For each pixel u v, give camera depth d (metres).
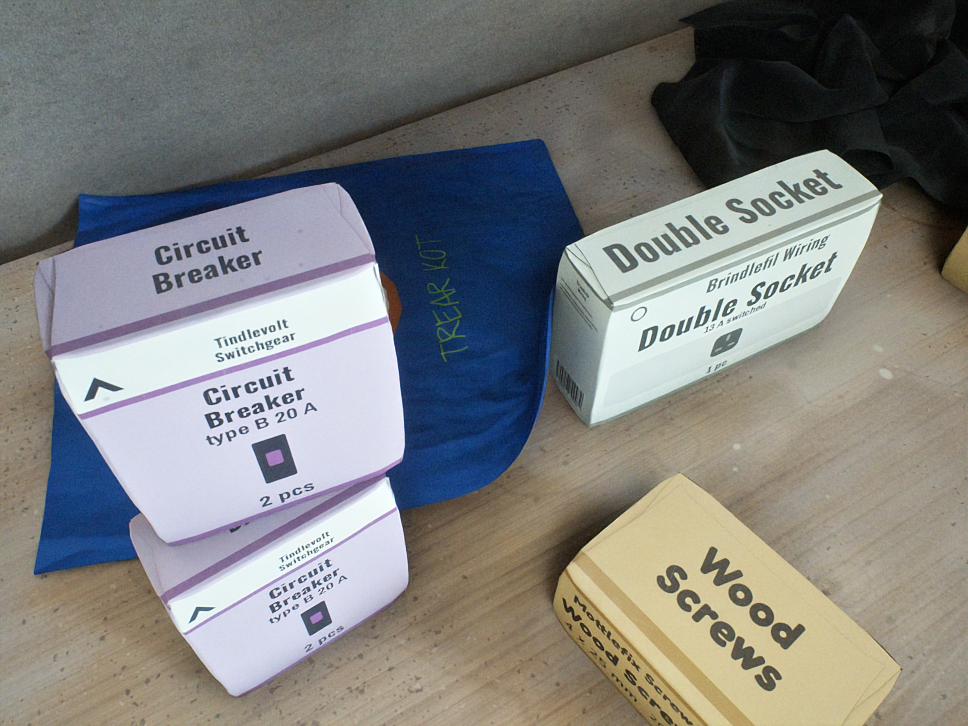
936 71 0.533
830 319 0.455
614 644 0.309
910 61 0.557
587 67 0.602
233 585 0.267
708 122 0.524
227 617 0.279
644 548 0.319
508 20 0.577
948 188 0.519
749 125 0.558
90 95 0.465
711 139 0.521
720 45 0.600
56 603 0.356
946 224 0.501
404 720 0.327
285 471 0.257
